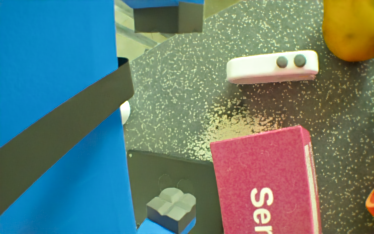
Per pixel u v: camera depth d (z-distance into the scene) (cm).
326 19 18.7
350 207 21.3
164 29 6.9
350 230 21.2
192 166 28.3
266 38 25.4
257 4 25.7
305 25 23.2
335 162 22.2
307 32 23.1
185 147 30.8
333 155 22.3
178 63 31.1
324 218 22.6
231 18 27.4
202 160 29.1
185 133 30.7
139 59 34.4
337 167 22.1
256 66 22.4
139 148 34.5
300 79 23.2
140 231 10.8
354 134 21.2
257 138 13.4
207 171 27.3
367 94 20.4
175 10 6.4
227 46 27.7
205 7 128.1
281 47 24.6
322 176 22.8
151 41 123.9
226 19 27.7
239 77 23.5
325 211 22.6
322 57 22.5
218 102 28.5
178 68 31.1
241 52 26.9
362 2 15.8
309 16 22.9
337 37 18.3
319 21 22.4
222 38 28.0
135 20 7.3
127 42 157.3
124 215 5.3
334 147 22.2
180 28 6.7
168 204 11.0
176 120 31.4
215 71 28.6
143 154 31.8
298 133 12.2
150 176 31.3
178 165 29.2
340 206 21.8
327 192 22.5
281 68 21.2
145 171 31.7
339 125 21.9
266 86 25.6
